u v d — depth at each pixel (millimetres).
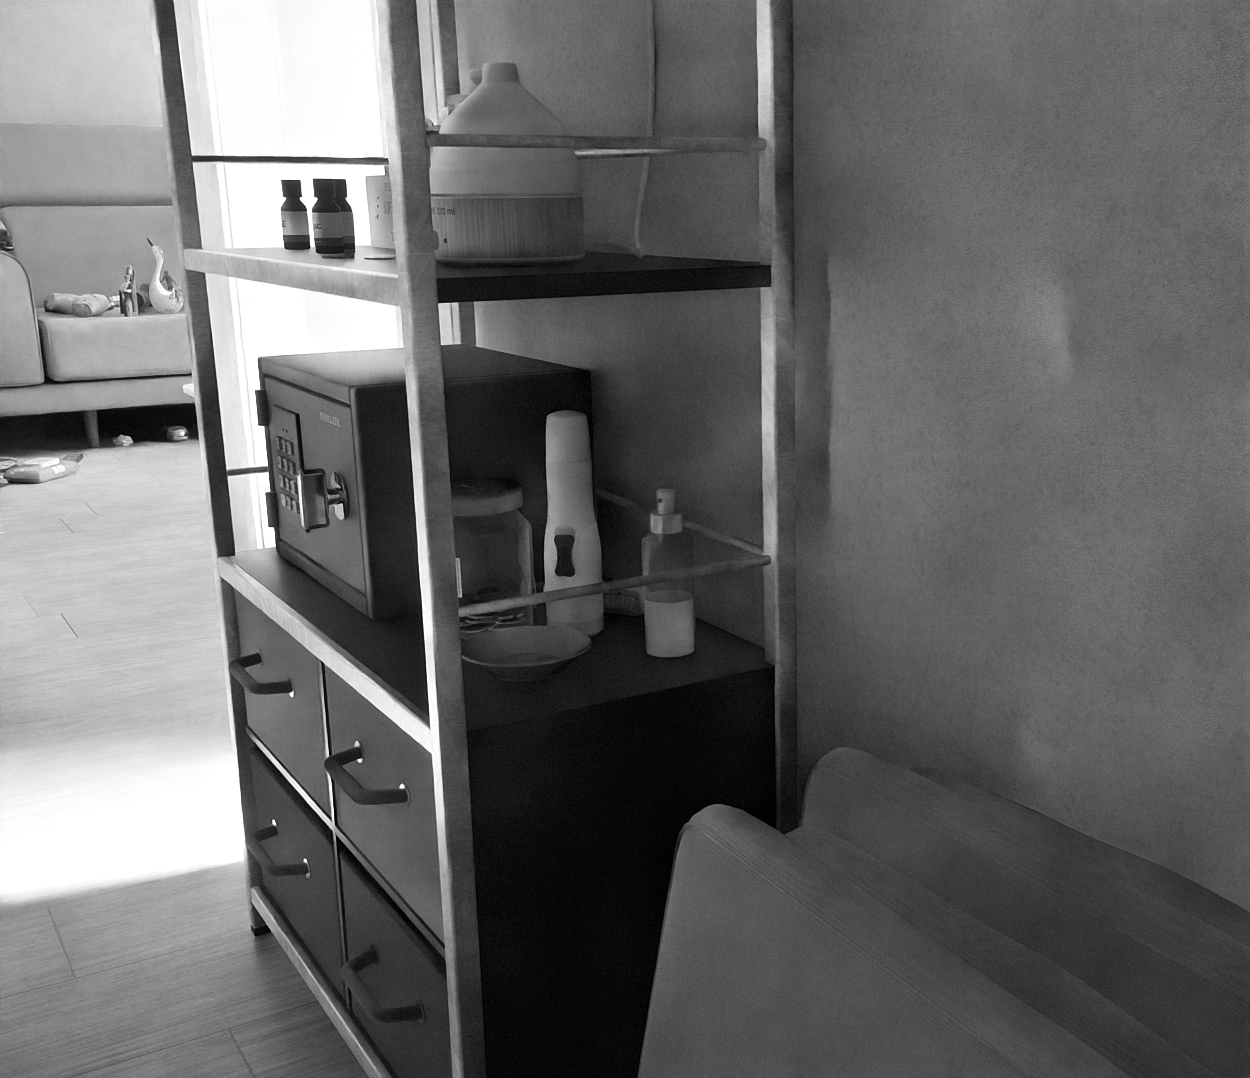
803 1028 784
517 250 1073
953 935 812
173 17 1409
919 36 961
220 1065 1394
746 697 1149
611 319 1383
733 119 1159
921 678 1054
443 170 1072
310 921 1450
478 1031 1072
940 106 953
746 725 1154
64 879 1778
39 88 5303
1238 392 785
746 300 1180
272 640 1423
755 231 1155
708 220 1212
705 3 1170
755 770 1168
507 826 1056
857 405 1073
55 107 5340
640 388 1354
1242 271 773
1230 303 782
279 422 1442
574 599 1220
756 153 1139
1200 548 822
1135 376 844
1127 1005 757
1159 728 867
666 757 1119
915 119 975
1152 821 882
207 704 2376
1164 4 792
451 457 1297
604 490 1447
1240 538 797
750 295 1174
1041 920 809
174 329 4697
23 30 5245
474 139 948
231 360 2589
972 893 855
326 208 1334
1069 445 896
